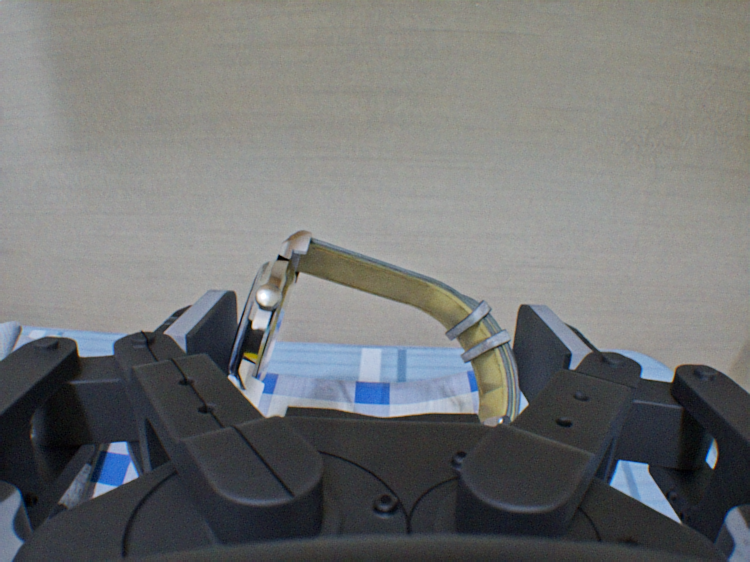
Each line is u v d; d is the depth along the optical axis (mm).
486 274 310
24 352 87
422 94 251
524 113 252
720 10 209
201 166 283
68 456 88
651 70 232
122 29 239
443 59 240
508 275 310
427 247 303
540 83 242
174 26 238
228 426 59
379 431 74
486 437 58
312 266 149
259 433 56
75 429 90
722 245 284
